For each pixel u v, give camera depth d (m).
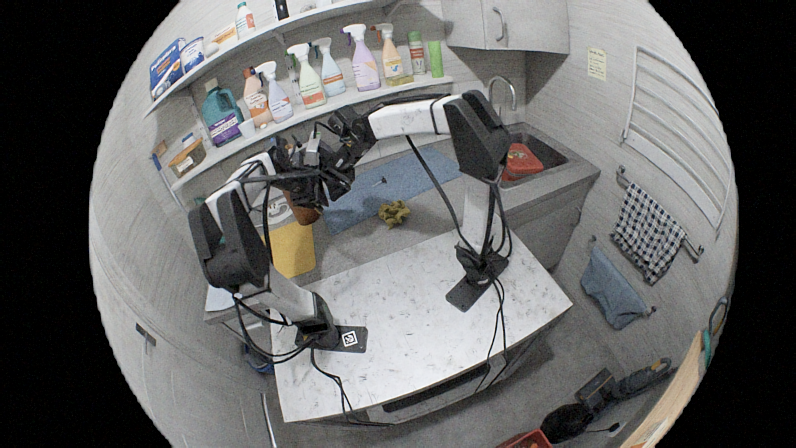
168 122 0.637
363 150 0.556
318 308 0.492
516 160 1.080
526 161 1.073
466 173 0.401
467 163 0.376
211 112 0.655
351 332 0.577
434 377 0.485
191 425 0.441
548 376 1.142
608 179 0.940
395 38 0.870
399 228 0.869
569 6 0.613
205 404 0.662
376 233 0.867
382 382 0.489
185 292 0.897
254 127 0.718
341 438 1.032
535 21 0.669
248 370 1.173
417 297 0.640
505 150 0.378
